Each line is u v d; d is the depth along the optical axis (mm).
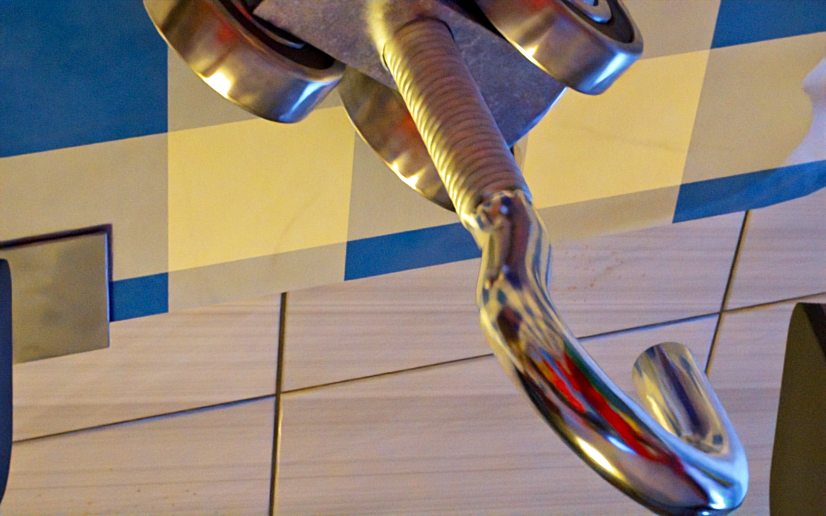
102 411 1505
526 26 305
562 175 368
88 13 313
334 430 1598
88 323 356
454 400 1618
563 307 1582
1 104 320
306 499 1645
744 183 384
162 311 361
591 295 1582
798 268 1636
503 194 279
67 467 1535
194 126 335
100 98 325
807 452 181
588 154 367
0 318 186
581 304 1586
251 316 1485
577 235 380
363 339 1538
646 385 278
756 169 383
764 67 365
